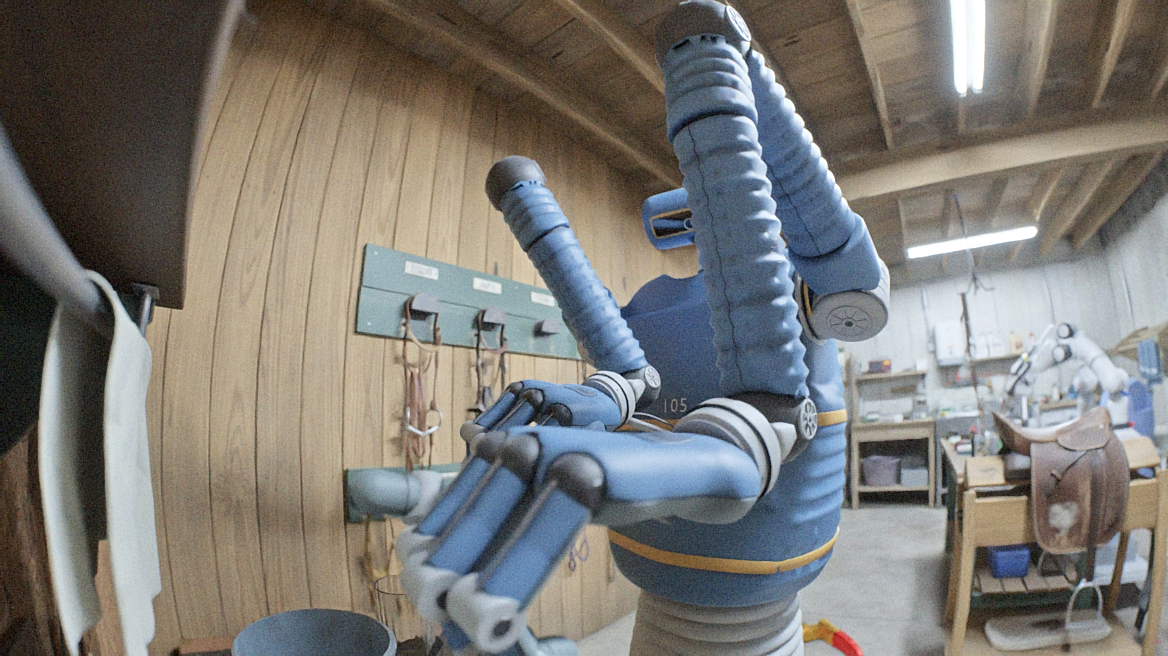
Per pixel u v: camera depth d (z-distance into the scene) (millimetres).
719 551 633
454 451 1545
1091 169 1776
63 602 70
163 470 802
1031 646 845
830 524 633
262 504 1003
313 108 1239
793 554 589
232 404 988
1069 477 842
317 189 1250
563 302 707
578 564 1939
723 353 379
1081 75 1150
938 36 1296
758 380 352
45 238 51
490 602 161
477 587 167
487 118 1860
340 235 1307
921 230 3343
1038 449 953
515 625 165
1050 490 871
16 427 161
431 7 1252
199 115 97
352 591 1149
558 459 211
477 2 1345
